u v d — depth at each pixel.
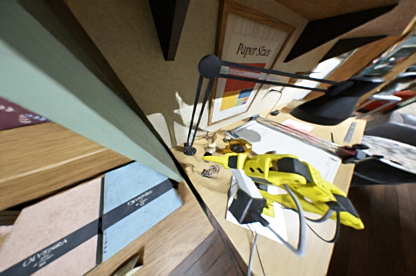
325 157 0.411
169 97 0.272
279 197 0.193
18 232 0.210
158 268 0.201
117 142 0.078
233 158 0.185
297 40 0.381
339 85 0.220
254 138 0.510
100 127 0.063
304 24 0.340
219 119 0.518
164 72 0.219
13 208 0.277
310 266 0.204
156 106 0.272
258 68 0.168
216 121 0.513
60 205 0.250
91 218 0.230
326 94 0.267
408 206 0.906
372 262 0.649
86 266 0.176
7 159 0.076
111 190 0.264
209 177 0.355
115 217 0.218
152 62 0.195
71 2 0.113
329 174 0.348
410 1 0.227
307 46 0.370
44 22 0.070
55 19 0.103
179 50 0.204
